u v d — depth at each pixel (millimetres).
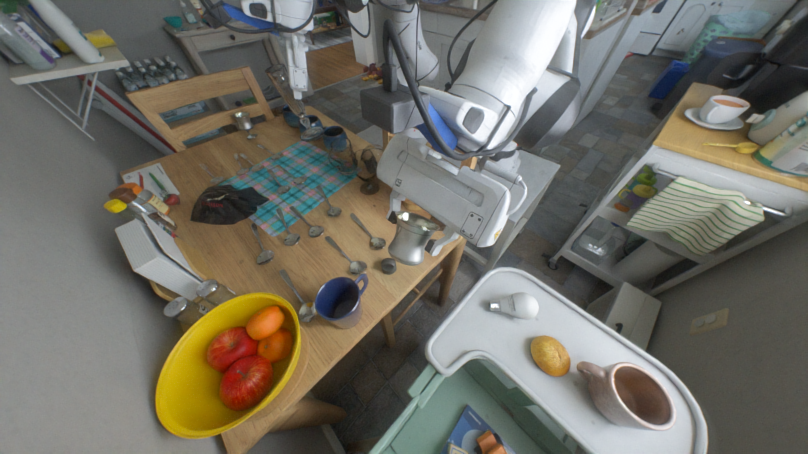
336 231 715
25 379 274
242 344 440
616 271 1242
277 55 2354
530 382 494
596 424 454
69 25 769
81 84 1395
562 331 556
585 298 1344
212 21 480
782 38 782
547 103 322
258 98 1096
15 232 388
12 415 248
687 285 1003
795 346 549
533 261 1494
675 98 2409
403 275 621
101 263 500
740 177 743
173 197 758
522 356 524
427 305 1321
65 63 825
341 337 528
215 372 460
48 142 663
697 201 792
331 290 522
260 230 720
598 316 1087
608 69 2155
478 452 525
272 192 822
